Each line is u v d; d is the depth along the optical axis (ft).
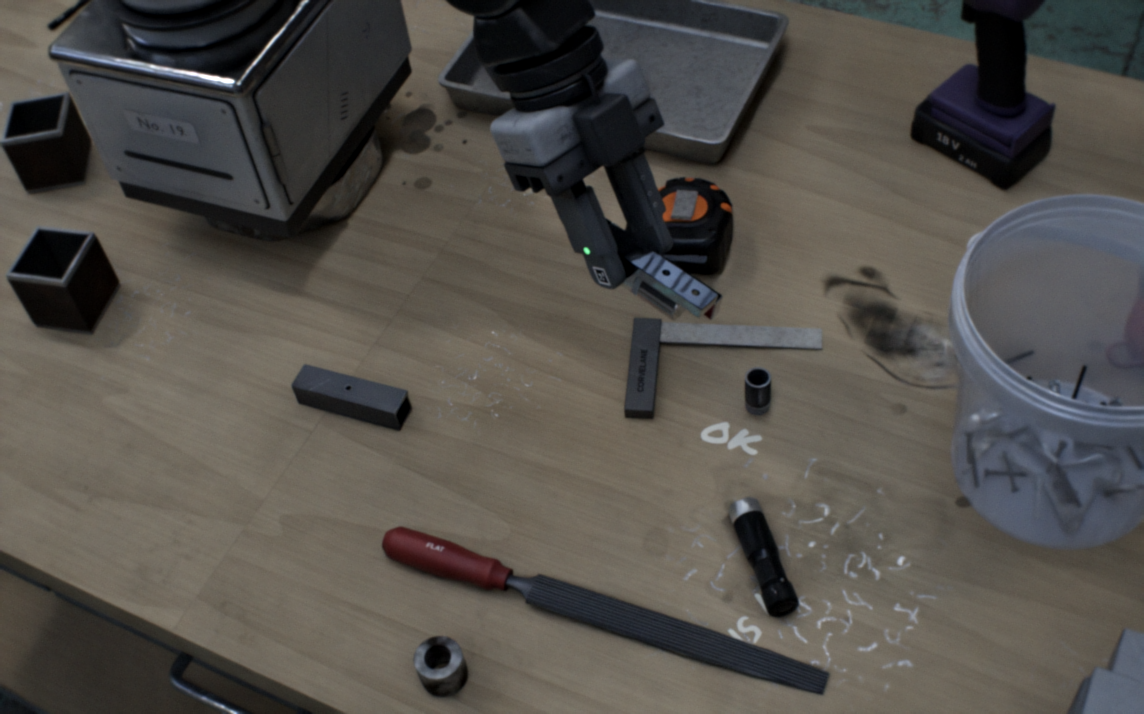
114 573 3.697
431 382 3.974
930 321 3.896
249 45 3.751
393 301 4.184
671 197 4.111
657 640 3.357
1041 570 3.375
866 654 3.298
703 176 4.356
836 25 4.741
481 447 3.812
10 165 4.814
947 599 3.360
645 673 3.339
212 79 3.686
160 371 4.124
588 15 2.805
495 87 4.720
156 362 4.149
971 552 3.431
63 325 4.247
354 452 3.853
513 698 3.340
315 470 3.831
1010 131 4.043
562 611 3.428
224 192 4.062
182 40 3.746
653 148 4.424
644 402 3.790
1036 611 3.309
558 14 2.751
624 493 3.665
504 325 4.073
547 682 3.356
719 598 3.441
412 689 3.386
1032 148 4.118
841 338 3.896
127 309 4.301
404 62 4.496
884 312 3.932
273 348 4.126
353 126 4.278
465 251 4.276
